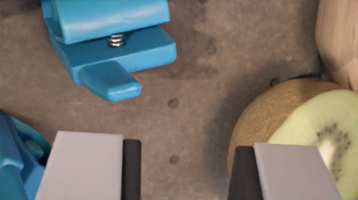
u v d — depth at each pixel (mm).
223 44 292
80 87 280
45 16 263
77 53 242
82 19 234
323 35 284
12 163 239
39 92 275
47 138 283
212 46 291
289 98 272
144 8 239
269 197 80
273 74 304
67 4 235
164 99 293
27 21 264
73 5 235
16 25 263
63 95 279
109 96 214
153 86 289
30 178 248
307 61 307
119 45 248
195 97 297
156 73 288
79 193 77
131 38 248
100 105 285
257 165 85
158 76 288
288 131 269
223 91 300
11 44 265
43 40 268
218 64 295
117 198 77
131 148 85
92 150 84
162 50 241
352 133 284
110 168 81
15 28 264
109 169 81
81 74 232
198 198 315
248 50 297
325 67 294
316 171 84
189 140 303
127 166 83
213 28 288
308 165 85
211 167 312
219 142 308
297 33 301
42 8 262
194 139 304
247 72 300
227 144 310
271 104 276
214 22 287
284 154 86
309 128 272
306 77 310
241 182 83
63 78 276
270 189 81
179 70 290
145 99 290
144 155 299
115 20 237
